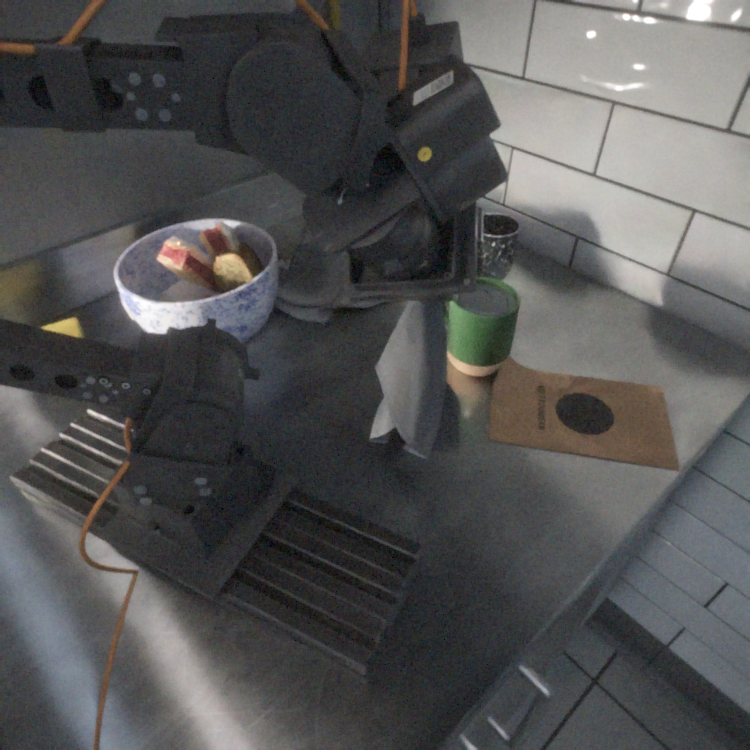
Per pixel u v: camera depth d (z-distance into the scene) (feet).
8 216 2.428
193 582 1.558
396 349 1.790
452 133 0.960
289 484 1.793
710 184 2.275
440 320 1.683
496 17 2.646
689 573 3.406
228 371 1.377
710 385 2.288
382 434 2.036
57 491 1.818
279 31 0.887
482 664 1.524
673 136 2.295
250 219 3.216
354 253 1.117
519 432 2.122
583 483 1.950
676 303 2.634
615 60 2.327
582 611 2.871
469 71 0.929
